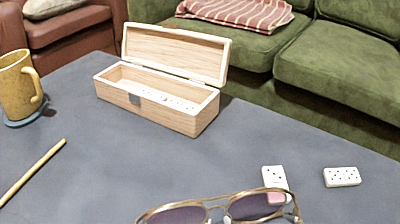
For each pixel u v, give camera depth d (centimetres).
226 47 31.8
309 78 63.7
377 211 21.2
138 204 23.4
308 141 31.1
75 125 33.1
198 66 35.4
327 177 25.1
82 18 111.4
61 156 28.0
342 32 85.2
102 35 130.7
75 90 40.8
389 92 53.2
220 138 31.7
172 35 35.9
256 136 32.0
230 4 97.8
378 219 20.3
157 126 33.4
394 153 59.1
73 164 27.1
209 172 27.2
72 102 37.8
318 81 62.5
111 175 26.3
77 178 25.5
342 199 23.3
